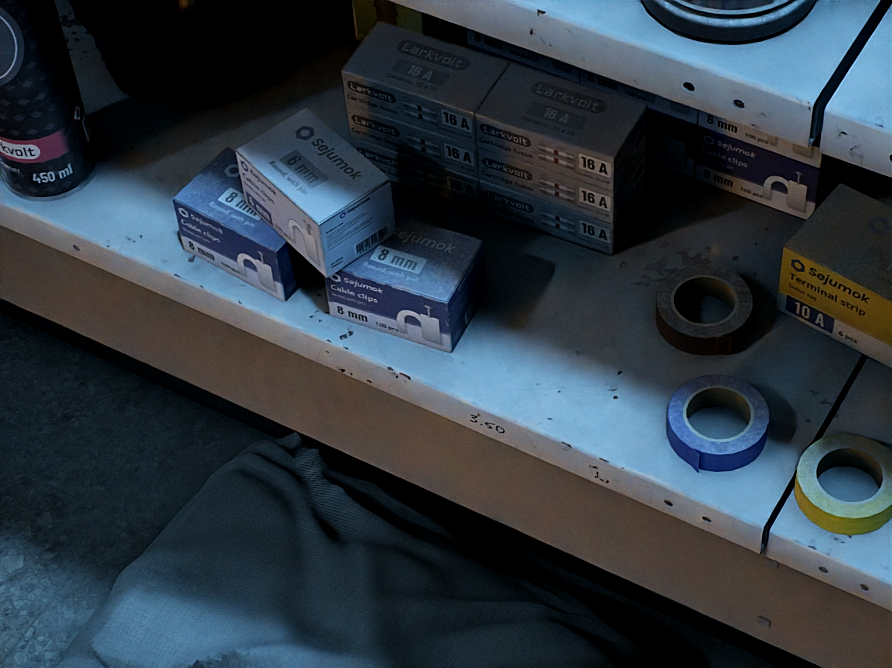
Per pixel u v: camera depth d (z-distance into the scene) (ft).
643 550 4.136
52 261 4.575
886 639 3.900
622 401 3.933
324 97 4.519
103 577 6.922
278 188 3.899
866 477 3.789
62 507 7.117
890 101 2.855
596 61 3.034
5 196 4.374
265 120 4.482
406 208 4.289
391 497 6.598
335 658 6.047
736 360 3.982
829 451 3.760
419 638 6.080
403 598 6.113
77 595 6.881
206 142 4.447
